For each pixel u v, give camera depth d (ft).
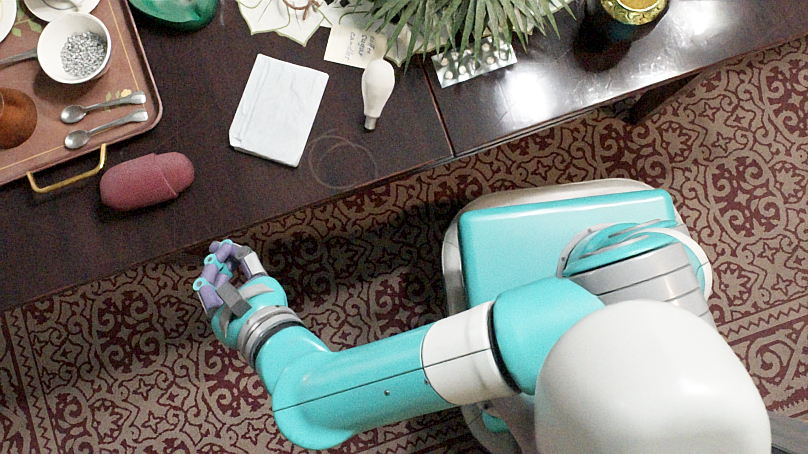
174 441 4.612
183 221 2.824
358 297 4.699
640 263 1.441
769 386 4.540
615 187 3.937
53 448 4.631
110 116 2.878
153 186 2.684
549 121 2.838
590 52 2.865
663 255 1.453
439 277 4.700
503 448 3.767
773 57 4.831
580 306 1.474
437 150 2.830
